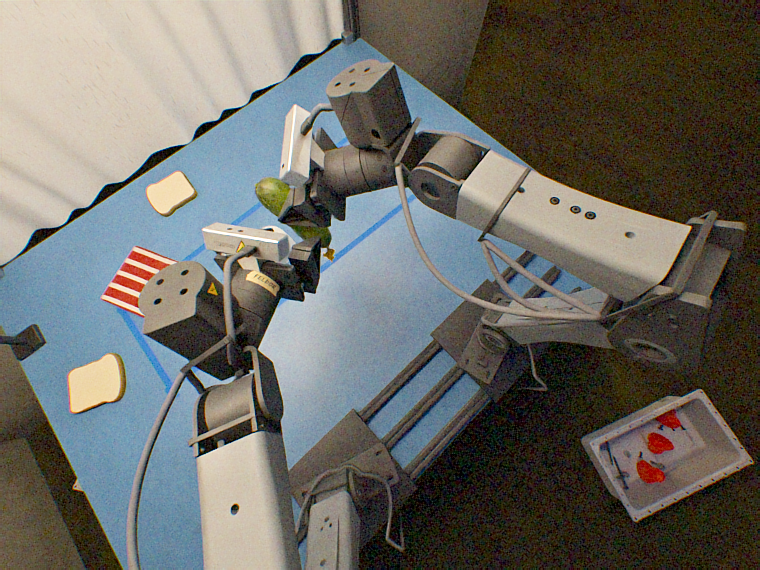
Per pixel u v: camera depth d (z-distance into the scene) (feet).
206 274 0.860
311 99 2.928
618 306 1.115
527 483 4.399
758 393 4.664
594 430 4.580
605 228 0.788
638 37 7.023
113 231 2.552
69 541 4.321
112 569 4.241
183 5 2.138
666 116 6.313
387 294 2.309
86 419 2.103
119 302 2.321
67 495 4.537
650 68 6.725
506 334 1.646
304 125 1.073
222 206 2.593
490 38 7.163
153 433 0.873
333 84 0.981
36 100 1.970
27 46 1.813
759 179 5.794
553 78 6.725
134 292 2.354
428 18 4.253
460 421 1.972
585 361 4.886
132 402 2.128
